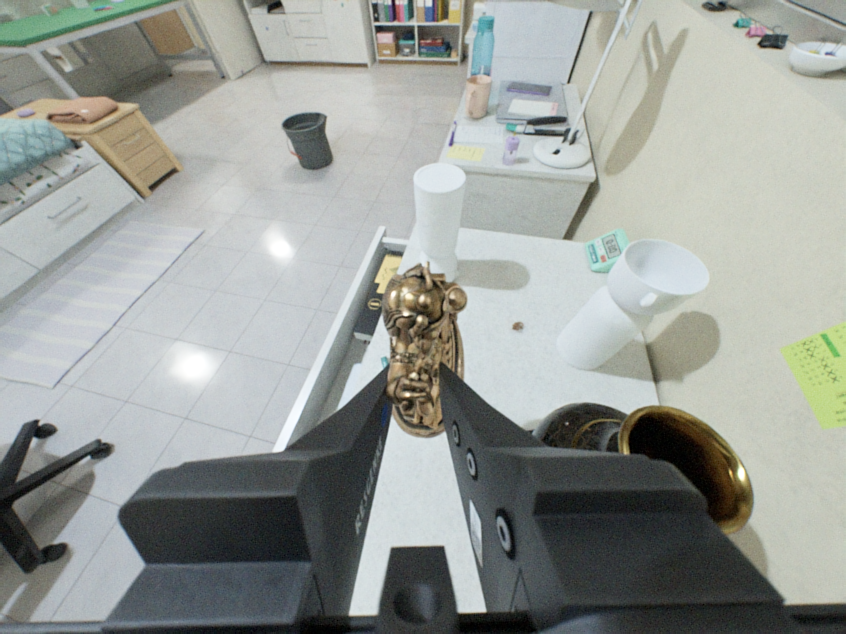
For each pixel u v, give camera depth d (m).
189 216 1.943
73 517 0.977
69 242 1.702
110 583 0.875
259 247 1.731
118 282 1.603
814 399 0.235
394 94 3.040
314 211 1.916
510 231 0.923
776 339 0.271
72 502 1.003
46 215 1.593
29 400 1.227
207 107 3.048
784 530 0.240
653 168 0.525
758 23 0.426
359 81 3.312
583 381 0.418
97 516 0.976
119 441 1.115
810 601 0.216
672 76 0.515
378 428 0.093
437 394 0.172
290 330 1.379
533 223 0.878
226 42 3.332
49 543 0.938
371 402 0.088
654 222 0.494
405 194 1.985
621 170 0.652
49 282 1.633
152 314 1.469
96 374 1.286
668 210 0.462
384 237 0.666
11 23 2.425
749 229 0.318
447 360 0.186
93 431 1.141
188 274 1.624
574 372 0.427
